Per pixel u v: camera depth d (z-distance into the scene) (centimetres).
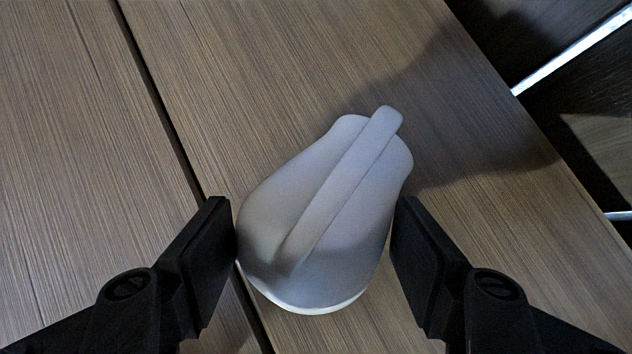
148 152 15.6
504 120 15.9
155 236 14.6
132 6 17.8
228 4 17.7
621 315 13.7
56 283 14.2
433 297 7.3
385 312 13.8
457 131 15.8
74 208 15.0
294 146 15.7
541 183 15.1
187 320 7.2
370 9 17.6
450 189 15.1
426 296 7.5
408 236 8.9
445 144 15.6
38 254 14.5
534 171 15.3
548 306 13.8
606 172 19.3
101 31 17.4
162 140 15.8
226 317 13.8
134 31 17.4
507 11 20.1
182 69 16.8
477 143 15.6
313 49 17.0
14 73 16.8
